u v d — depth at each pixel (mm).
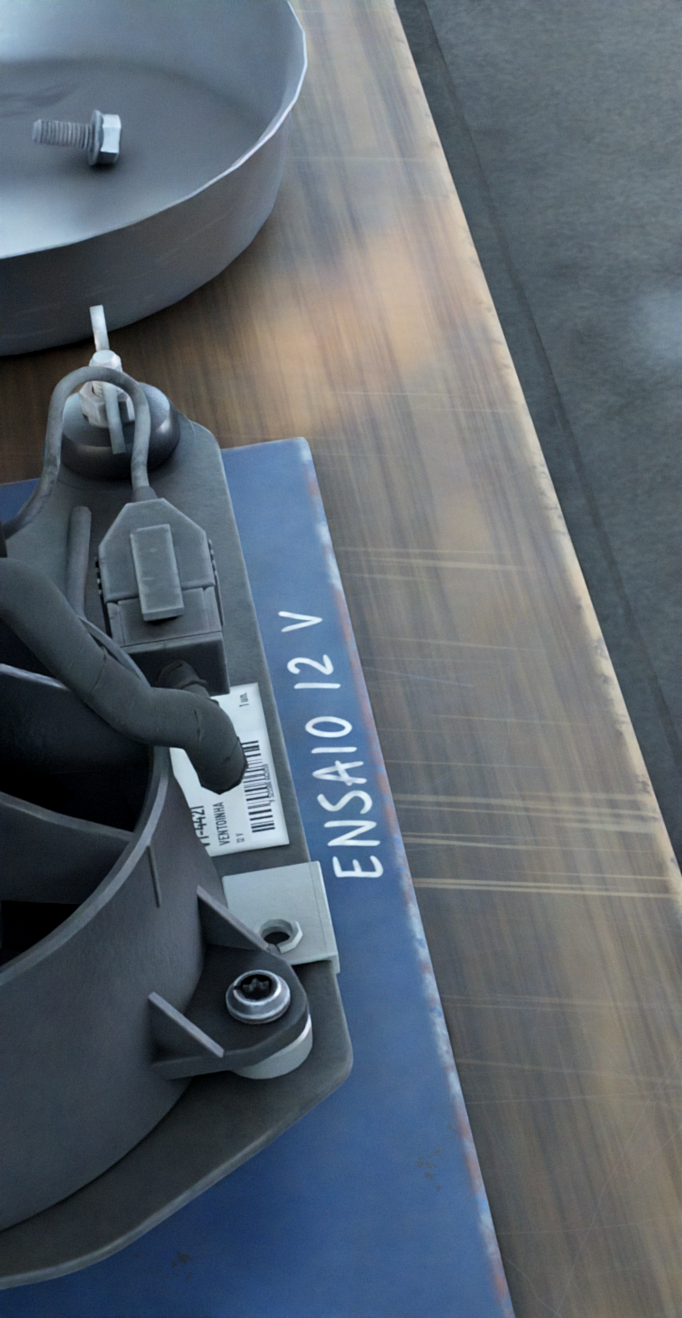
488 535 662
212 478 624
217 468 626
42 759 514
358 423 695
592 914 578
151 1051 497
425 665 633
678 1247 520
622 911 578
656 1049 552
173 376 714
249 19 777
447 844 594
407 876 581
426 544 662
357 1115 538
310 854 587
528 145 2400
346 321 724
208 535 611
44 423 704
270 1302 510
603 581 2010
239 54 785
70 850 487
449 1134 534
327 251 746
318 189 767
